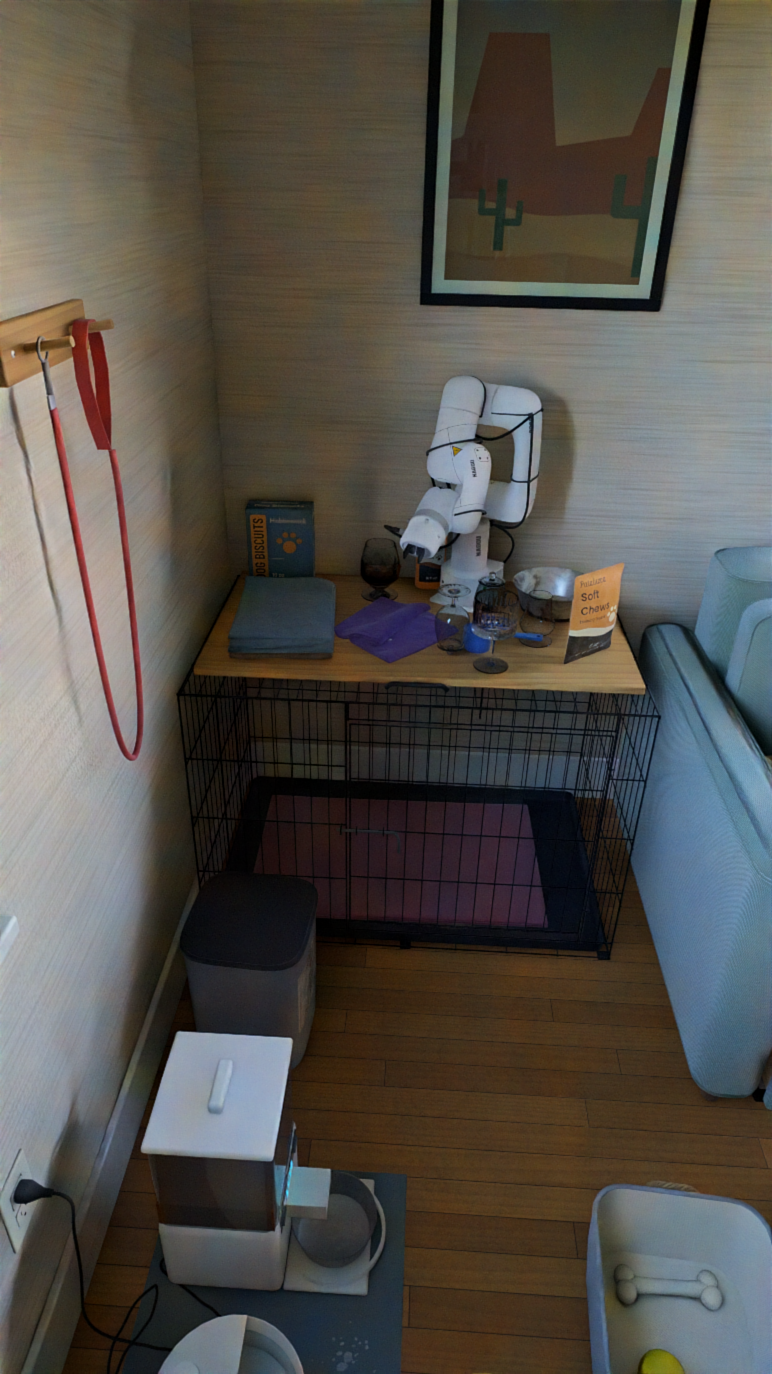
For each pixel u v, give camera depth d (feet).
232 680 7.445
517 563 6.989
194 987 5.208
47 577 3.666
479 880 6.955
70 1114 4.191
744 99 5.396
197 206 5.707
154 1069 5.421
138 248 4.609
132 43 4.386
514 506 5.958
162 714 5.425
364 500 6.802
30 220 3.370
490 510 6.063
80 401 3.931
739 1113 5.321
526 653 5.857
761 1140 5.173
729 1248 4.441
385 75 5.438
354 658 5.749
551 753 7.873
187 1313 4.319
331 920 6.585
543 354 6.197
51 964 3.886
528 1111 5.306
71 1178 4.241
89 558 4.120
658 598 7.071
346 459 6.650
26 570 3.468
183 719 5.923
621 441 6.468
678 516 6.725
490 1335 4.270
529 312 6.066
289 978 5.090
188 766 6.110
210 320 6.171
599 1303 3.917
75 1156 4.281
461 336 6.169
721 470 6.532
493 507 6.037
